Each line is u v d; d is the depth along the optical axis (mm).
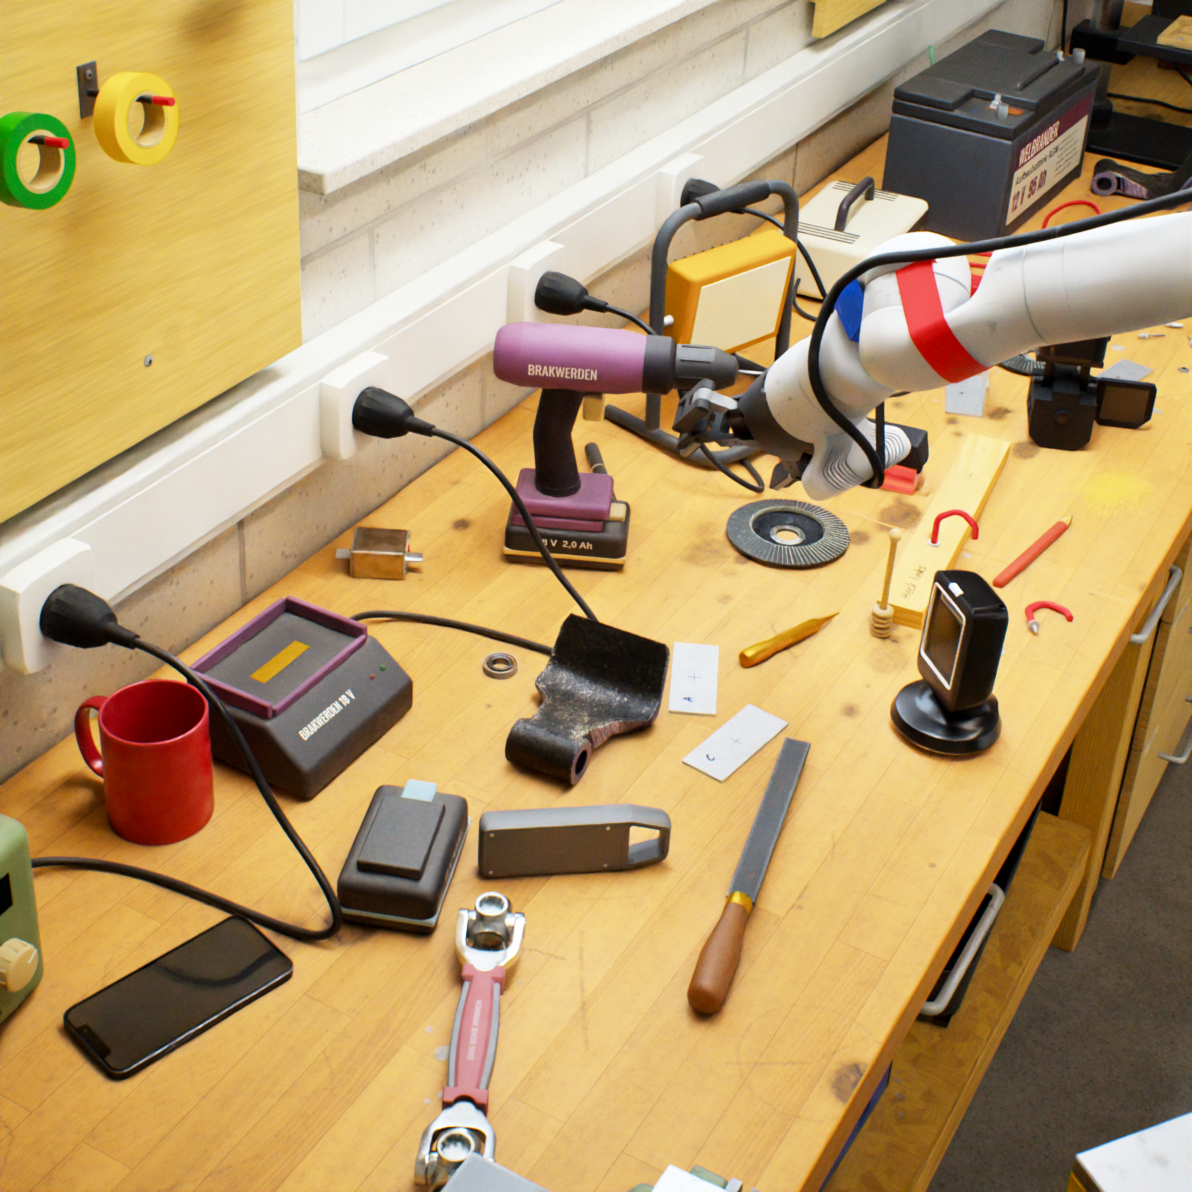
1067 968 2611
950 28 2932
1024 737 1603
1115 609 1784
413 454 1914
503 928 1327
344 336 1698
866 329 1238
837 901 1415
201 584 1650
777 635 1695
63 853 1413
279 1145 1192
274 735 1465
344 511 1827
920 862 1458
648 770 1537
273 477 1623
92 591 1414
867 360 1239
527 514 1640
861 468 1377
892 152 2556
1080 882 2580
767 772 1543
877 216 2384
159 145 1300
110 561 1457
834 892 1423
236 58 1435
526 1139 1207
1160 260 1121
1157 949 2653
